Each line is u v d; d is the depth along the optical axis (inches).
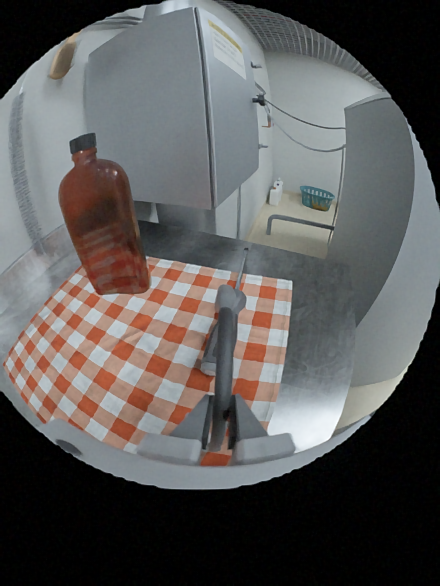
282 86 80.92
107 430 3.81
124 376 6.27
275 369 6.17
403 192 8.93
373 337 15.43
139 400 5.37
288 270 11.03
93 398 5.05
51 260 12.82
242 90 11.43
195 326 8.48
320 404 4.12
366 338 16.23
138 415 4.76
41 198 11.31
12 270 9.13
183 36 5.53
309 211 98.69
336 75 51.94
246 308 9.08
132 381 6.10
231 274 11.20
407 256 9.40
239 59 9.70
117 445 3.23
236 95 10.56
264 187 96.67
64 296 10.08
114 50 7.06
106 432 3.70
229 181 12.23
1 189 7.34
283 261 11.76
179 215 17.09
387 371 14.83
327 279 9.89
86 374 6.03
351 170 28.54
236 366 6.61
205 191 11.07
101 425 3.96
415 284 8.99
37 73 4.32
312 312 8.23
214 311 9.13
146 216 24.08
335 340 6.52
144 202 23.15
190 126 9.24
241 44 9.42
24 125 7.09
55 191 12.43
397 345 12.44
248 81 12.39
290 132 98.20
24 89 4.44
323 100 72.18
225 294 4.13
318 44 28.25
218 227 47.07
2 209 7.90
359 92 48.84
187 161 10.53
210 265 12.06
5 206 8.13
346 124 26.72
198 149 9.83
